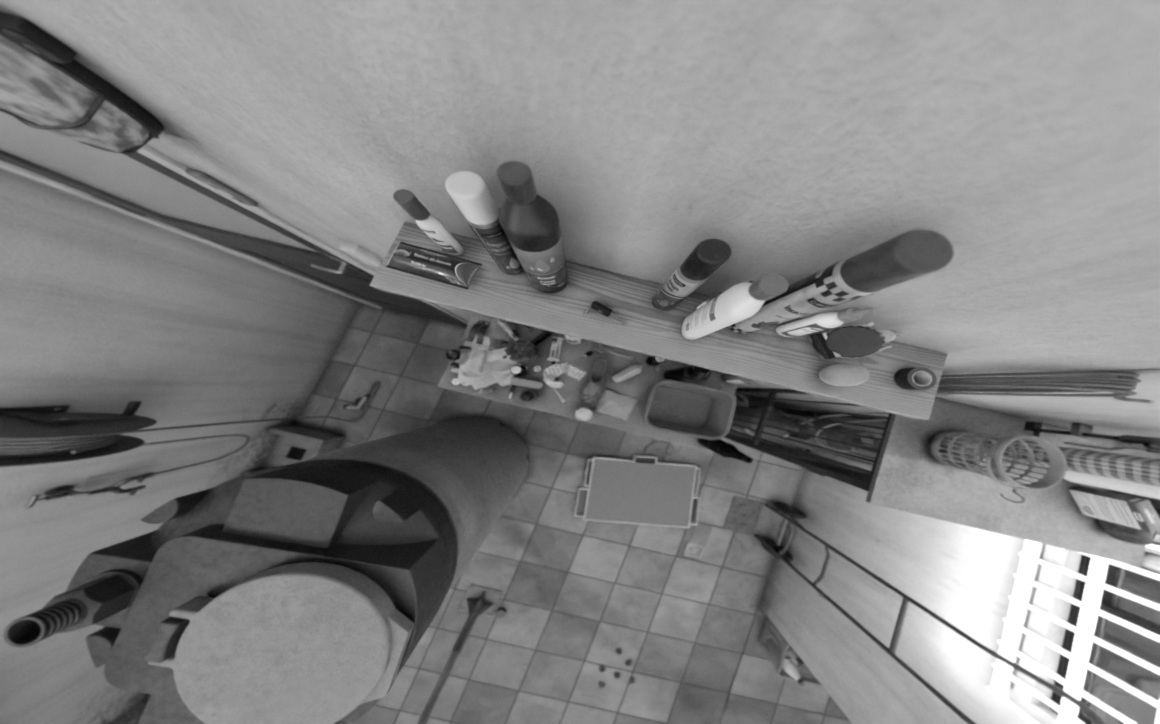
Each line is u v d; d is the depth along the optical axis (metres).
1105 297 0.258
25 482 0.928
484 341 1.049
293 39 0.197
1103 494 0.696
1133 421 0.577
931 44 0.129
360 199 0.411
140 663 0.552
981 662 0.916
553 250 0.311
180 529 0.636
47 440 0.805
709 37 0.144
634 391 1.055
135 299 0.985
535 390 1.041
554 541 1.745
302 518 0.613
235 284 1.220
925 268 0.205
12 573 0.979
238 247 0.988
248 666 0.517
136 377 1.062
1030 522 0.727
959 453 0.713
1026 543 0.915
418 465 0.885
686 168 0.226
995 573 0.963
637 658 1.697
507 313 0.438
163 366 1.117
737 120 0.181
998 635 0.907
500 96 0.203
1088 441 0.756
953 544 1.082
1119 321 0.285
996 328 0.352
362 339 1.823
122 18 0.212
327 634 0.528
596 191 0.277
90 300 0.903
